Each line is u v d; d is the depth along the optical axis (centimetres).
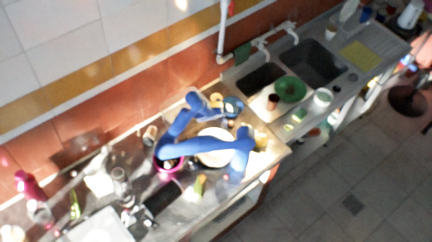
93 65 168.4
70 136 191.1
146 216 196.0
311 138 317.3
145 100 212.6
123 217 189.0
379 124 351.8
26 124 166.2
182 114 186.7
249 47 237.6
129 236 187.6
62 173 205.6
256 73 262.5
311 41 281.3
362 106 340.2
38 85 155.9
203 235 267.9
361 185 315.6
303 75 289.9
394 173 324.3
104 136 210.2
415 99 366.2
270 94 232.3
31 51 142.8
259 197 274.3
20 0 126.7
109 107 195.8
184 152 194.0
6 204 193.4
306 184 312.4
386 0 323.0
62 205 195.9
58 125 179.9
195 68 223.6
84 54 160.7
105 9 152.0
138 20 167.7
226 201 204.3
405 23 295.2
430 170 328.5
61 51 151.8
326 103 240.0
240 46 235.4
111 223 190.5
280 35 265.7
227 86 247.5
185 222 195.8
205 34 207.3
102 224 189.8
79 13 145.2
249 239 283.9
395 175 323.3
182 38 196.5
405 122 355.3
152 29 177.4
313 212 299.4
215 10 198.7
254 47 253.0
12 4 125.7
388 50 277.9
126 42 172.1
